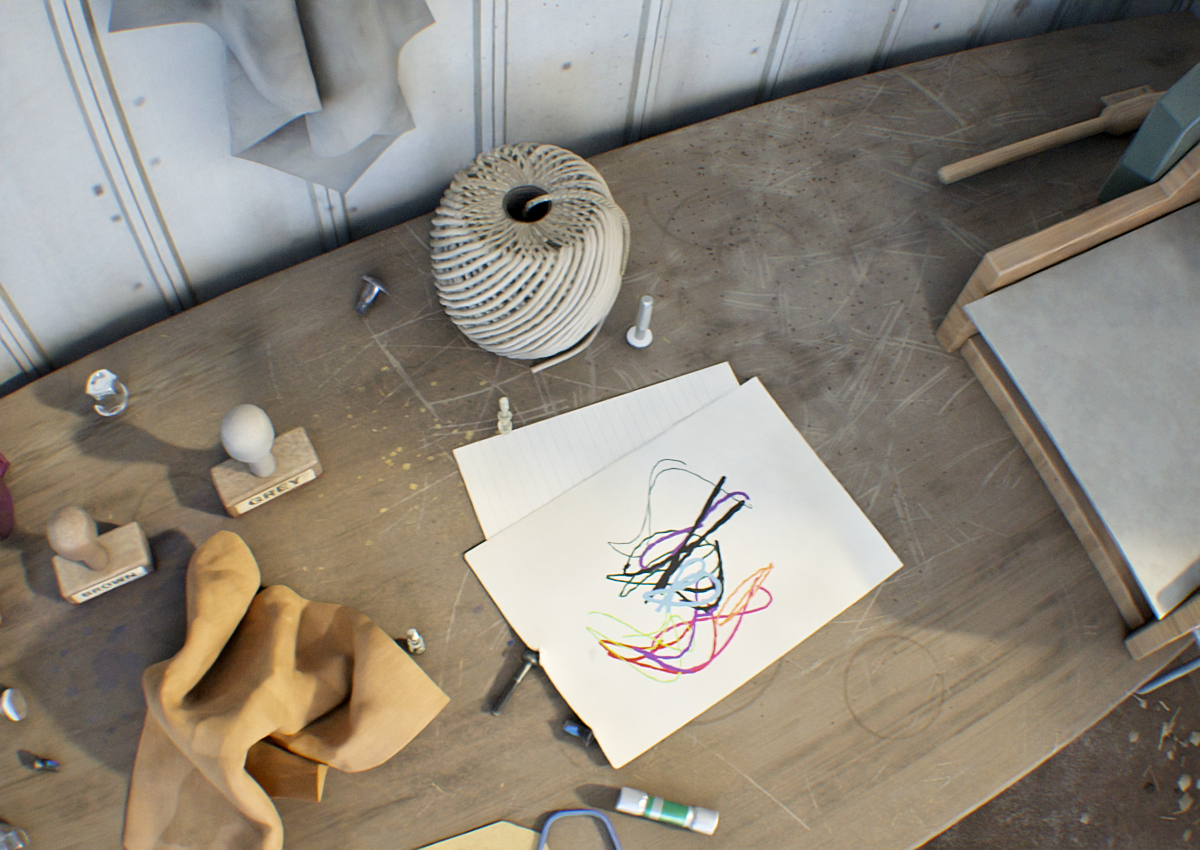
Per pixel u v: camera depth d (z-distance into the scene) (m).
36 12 0.413
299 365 0.631
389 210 0.721
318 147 0.539
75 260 0.590
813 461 0.632
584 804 0.535
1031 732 0.569
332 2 0.448
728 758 0.552
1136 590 0.594
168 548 0.573
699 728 0.558
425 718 0.510
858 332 0.676
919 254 0.709
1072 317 0.598
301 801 0.521
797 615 0.590
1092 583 0.613
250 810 0.453
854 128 0.755
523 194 0.587
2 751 0.505
